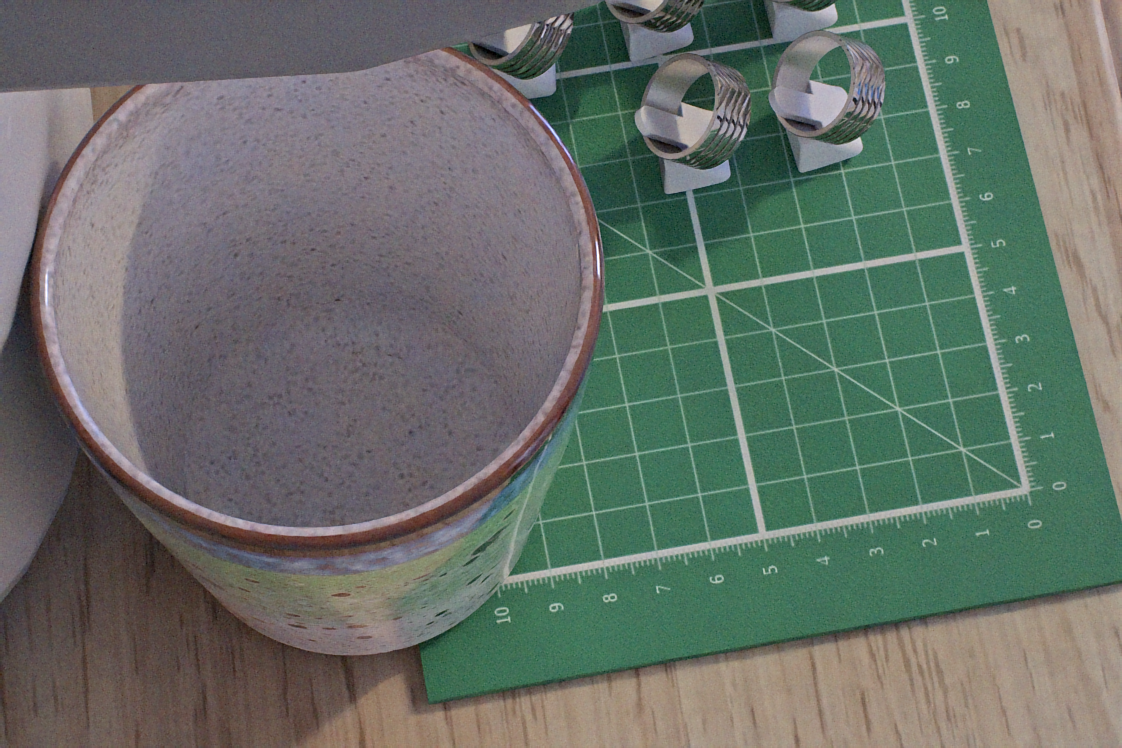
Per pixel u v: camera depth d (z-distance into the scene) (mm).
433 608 565
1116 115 641
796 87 626
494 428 602
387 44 389
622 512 608
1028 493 609
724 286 625
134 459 552
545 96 638
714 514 608
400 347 609
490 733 595
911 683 599
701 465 611
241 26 380
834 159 631
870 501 609
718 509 608
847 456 612
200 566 536
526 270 563
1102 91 643
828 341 621
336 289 603
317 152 565
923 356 619
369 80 545
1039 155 638
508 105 530
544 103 639
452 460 601
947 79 641
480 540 531
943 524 607
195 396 598
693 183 629
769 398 616
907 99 639
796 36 645
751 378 618
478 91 533
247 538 503
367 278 600
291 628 570
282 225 582
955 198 632
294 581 523
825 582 603
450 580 547
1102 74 645
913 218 630
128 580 606
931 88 640
